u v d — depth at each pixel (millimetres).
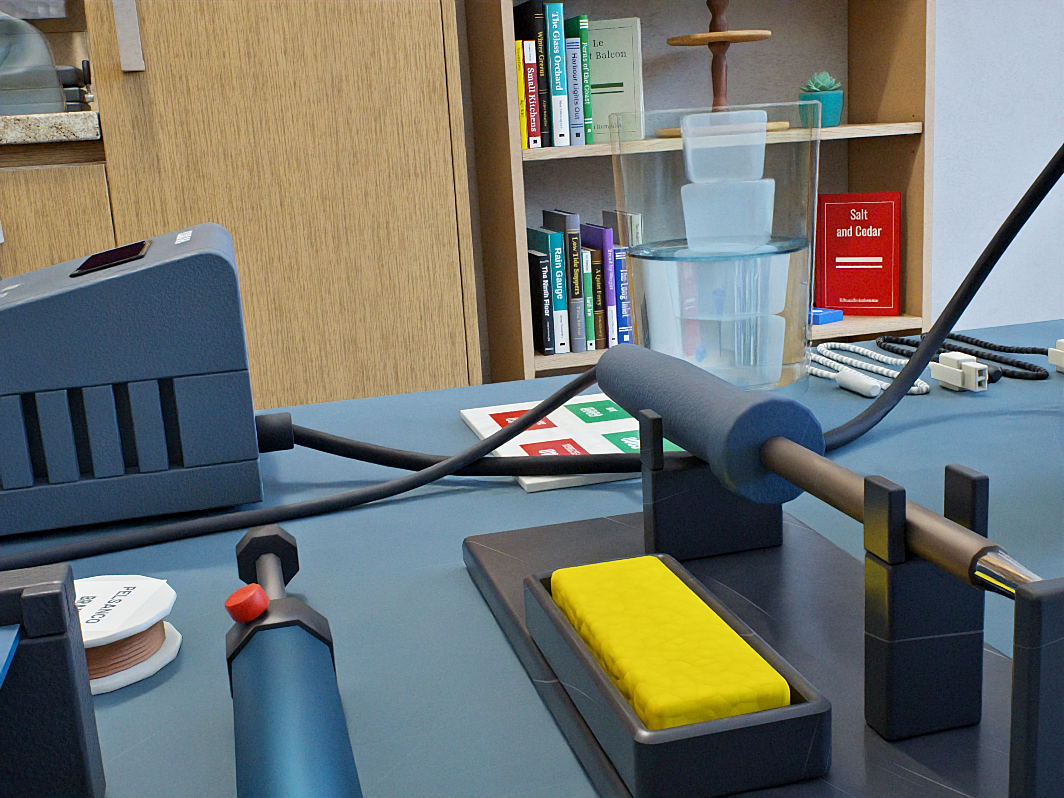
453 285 1717
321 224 1654
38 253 1572
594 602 213
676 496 264
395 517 336
